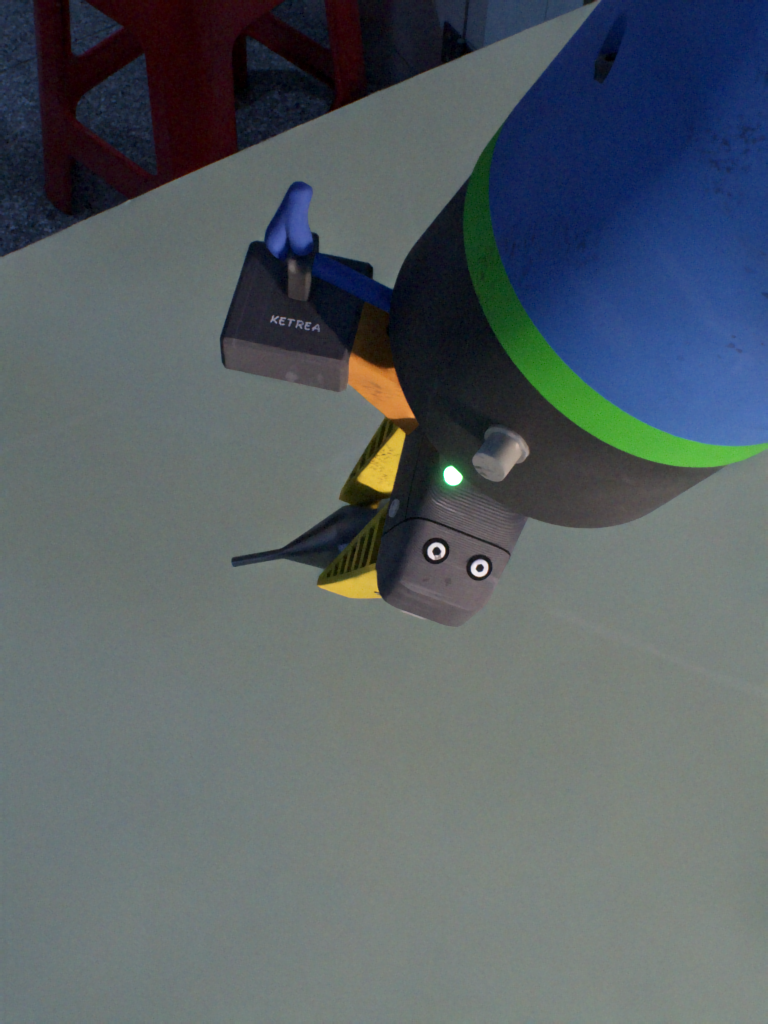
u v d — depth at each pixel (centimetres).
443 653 58.5
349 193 70.9
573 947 52.6
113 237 69.2
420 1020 51.1
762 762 56.4
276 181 71.2
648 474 34.1
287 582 60.0
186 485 62.2
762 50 23.5
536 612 59.5
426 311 35.3
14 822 54.4
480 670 58.2
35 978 51.4
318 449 63.3
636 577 60.5
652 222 27.0
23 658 57.9
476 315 33.2
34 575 59.8
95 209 177.5
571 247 29.1
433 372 35.5
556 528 61.6
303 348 38.9
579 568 60.6
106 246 68.9
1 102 186.8
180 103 144.2
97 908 52.8
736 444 32.0
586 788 55.7
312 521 61.5
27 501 61.6
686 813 55.3
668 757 56.4
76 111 186.2
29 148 182.6
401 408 41.3
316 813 55.0
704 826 55.0
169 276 68.0
